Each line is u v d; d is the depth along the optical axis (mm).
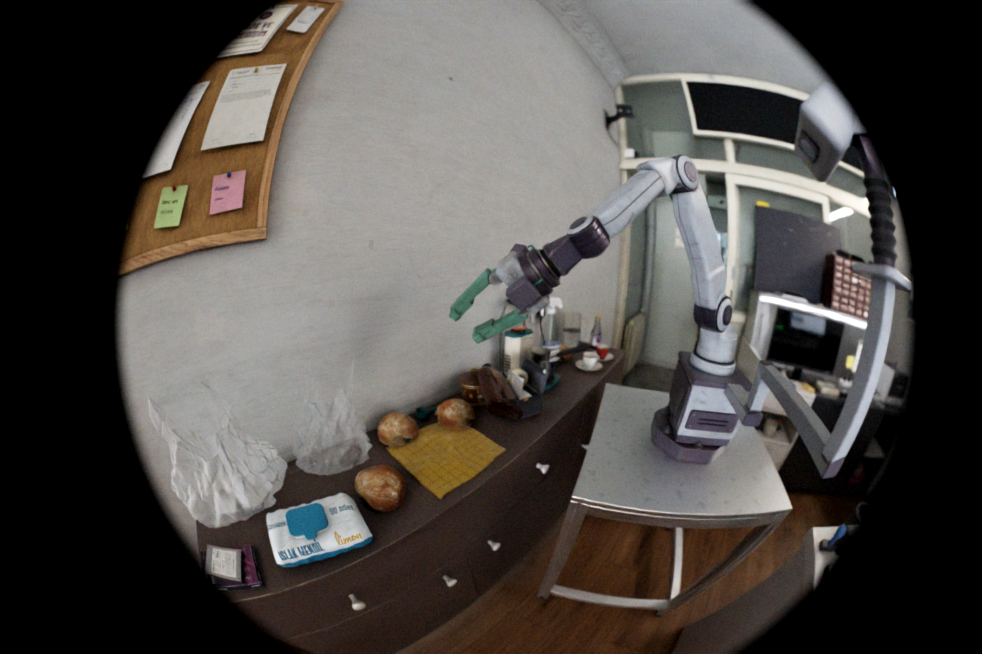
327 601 155
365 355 539
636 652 256
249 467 225
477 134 654
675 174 322
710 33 499
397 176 508
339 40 224
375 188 474
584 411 853
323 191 382
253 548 132
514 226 878
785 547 377
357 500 344
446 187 626
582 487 441
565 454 799
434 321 688
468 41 489
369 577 237
